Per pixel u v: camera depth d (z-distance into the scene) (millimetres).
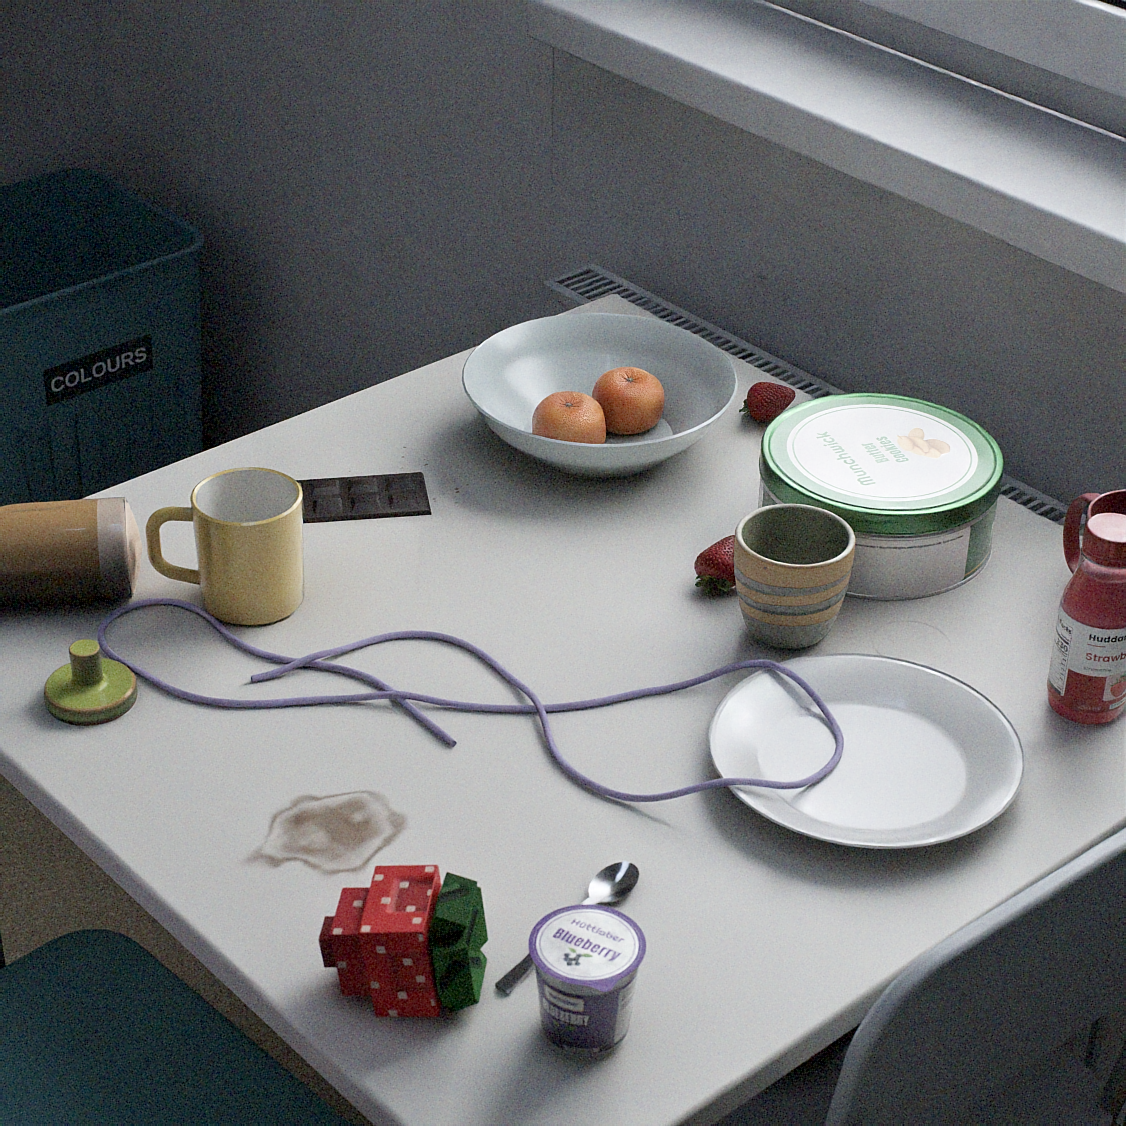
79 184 2993
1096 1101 1722
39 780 1560
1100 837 1533
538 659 1688
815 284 2181
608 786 1566
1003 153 1980
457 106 2508
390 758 1587
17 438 2754
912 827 1526
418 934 1338
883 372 2153
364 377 2852
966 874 1497
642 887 1481
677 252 2316
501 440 1952
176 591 1753
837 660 1658
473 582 1771
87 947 1841
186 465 1908
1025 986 1426
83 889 2572
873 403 1859
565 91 2360
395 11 2532
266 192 2872
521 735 1612
